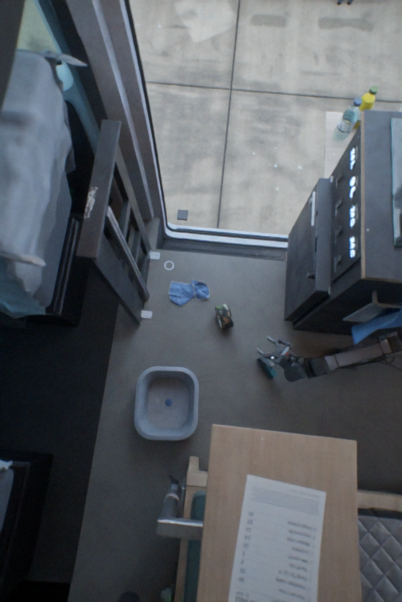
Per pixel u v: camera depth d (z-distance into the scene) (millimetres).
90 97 1222
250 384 1826
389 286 1116
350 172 1229
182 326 1898
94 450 1756
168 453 1751
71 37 1022
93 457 1748
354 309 1387
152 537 1666
